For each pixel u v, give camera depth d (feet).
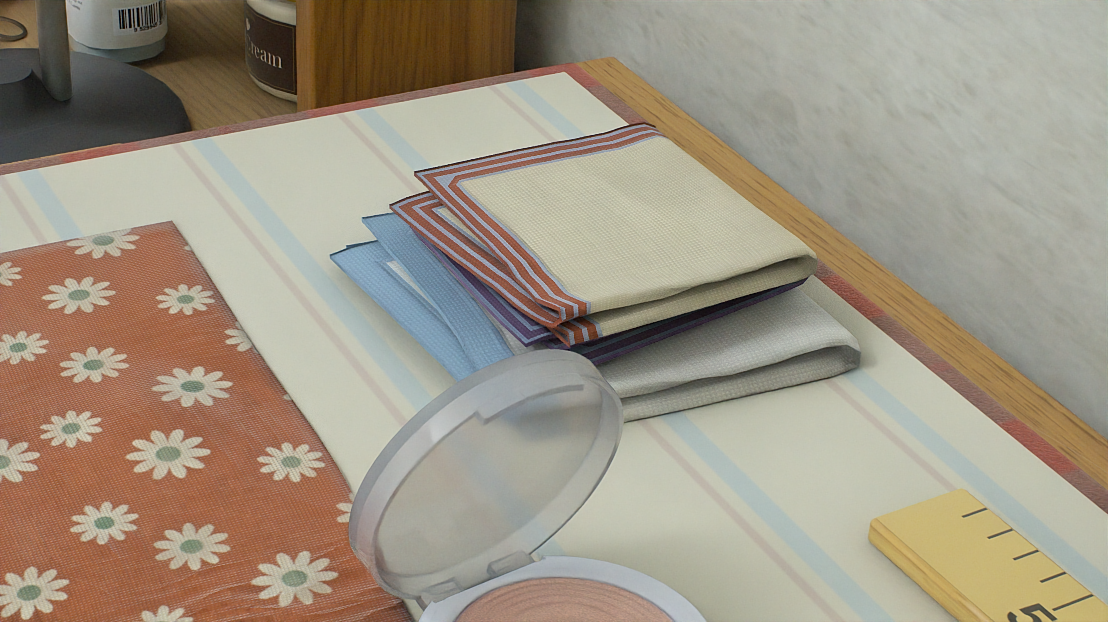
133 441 1.853
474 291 2.008
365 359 2.002
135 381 1.936
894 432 1.939
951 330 2.163
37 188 2.261
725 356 1.985
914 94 2.246
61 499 1.783
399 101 2.503
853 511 1.831
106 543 1.735
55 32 2.761
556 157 2.165
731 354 1.988
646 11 2.715
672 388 1.963
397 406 1.936
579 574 1.684
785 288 2.070
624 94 2.611
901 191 2.304
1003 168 2.141
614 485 1.846
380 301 2.053
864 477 1.875
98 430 1.866
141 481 1.809
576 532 1.786
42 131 2.745
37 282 2.085
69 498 1.785
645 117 2.558
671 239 2.035
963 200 2.210
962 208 2.215
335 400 1.940
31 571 1.699
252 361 1.981
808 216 2.360
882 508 1.837
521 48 3.060
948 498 1.811
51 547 1.727
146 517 1.767
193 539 1.745
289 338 2.027
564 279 1.962
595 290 1.947
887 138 2.306
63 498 1.784
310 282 2.120
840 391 1.994
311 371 1.980
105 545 1.733
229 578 1.703
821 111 2.409
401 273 2.098
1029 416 2.032
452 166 2.140
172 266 2.125
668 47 2.685
